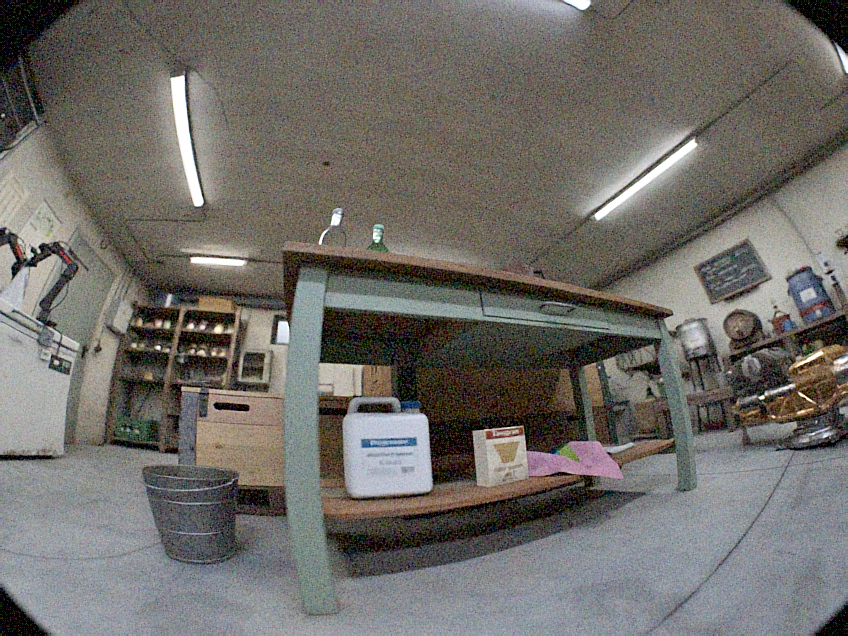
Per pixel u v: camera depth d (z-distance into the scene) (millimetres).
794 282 1308
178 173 1527
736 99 892
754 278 1882
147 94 832
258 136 1419
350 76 1118
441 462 1085
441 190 2116
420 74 1147
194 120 1153
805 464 466
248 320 3462
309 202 2115
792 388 755
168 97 919
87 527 343
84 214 1435
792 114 753
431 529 819
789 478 446
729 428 1534
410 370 1198
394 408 710
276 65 954
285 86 1106
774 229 1627
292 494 394
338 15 720
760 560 202
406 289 638
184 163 1404
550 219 2473
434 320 936
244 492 1205
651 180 1874
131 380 2401
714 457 1034
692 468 754
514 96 1290
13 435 518
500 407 1275
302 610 307
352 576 472
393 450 615
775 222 1602
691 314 2557
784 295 1611
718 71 746
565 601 314
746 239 1913
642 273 3160
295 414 452
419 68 1106
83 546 252
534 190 2116
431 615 320
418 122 1490
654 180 1868
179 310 2828
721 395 1646
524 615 293
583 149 1664
